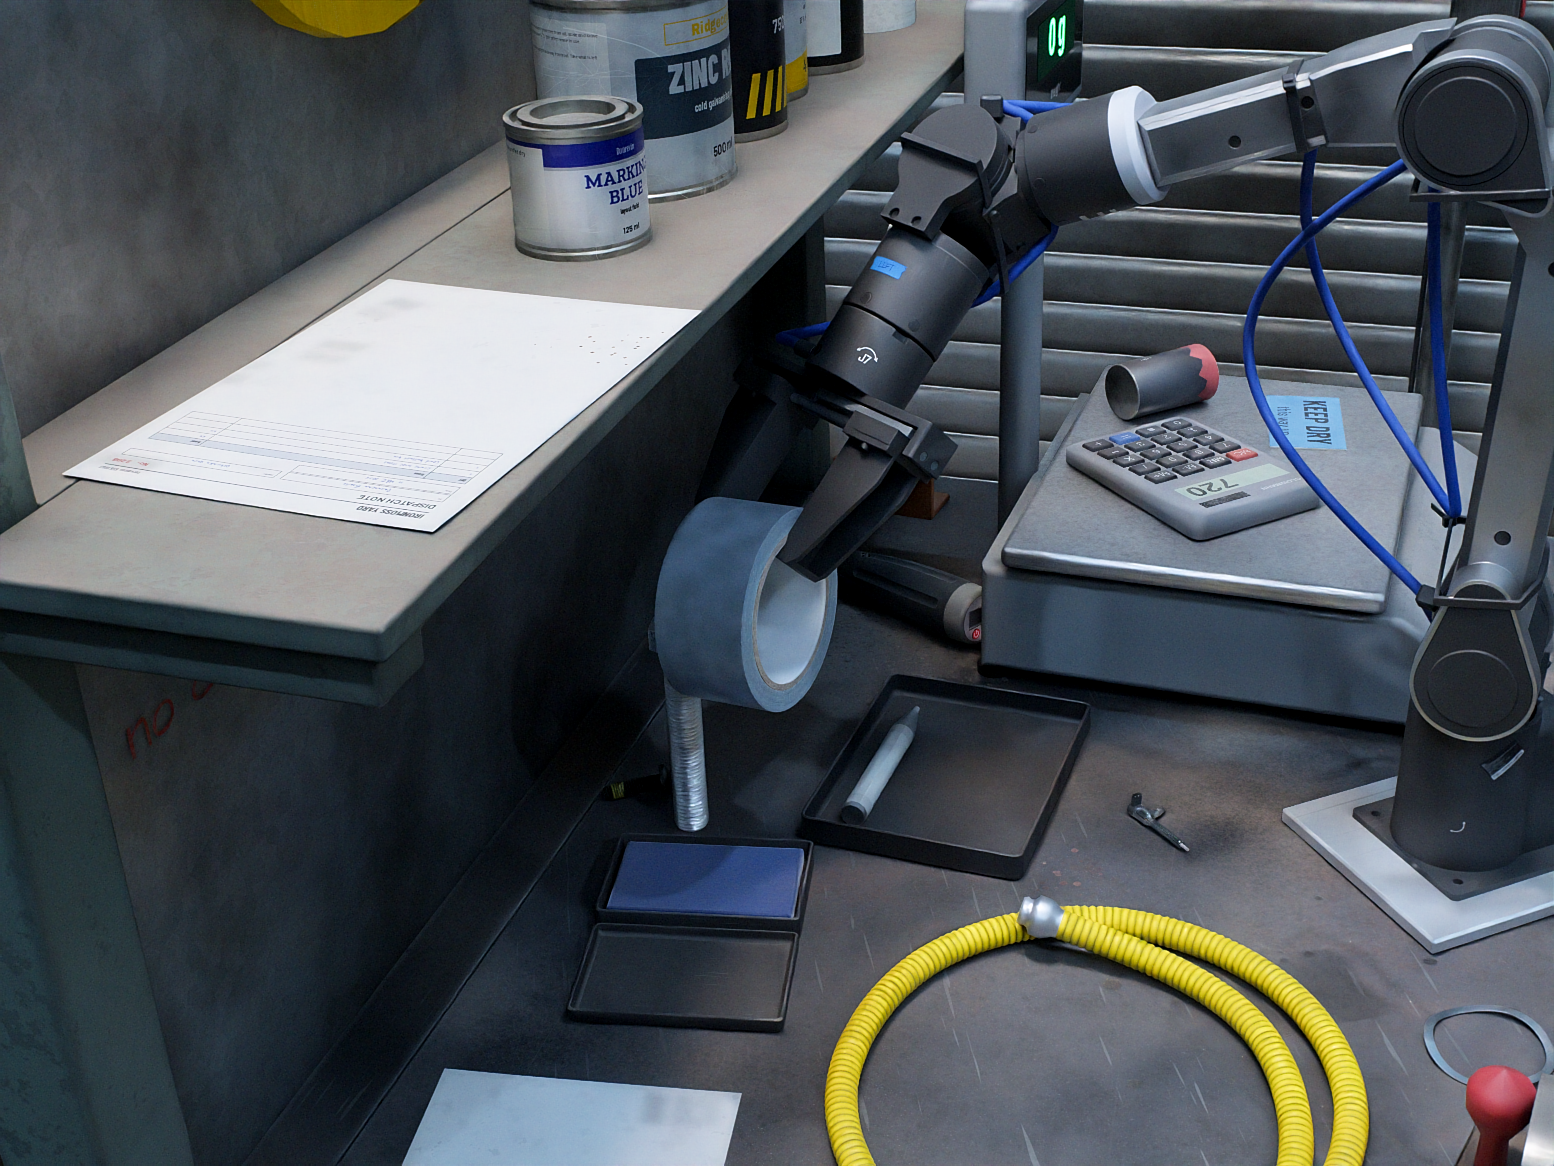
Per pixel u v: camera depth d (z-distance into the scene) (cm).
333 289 83.9
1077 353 290.4
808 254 145.1
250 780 88.0
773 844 109.5
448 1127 92.4
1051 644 123.4
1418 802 104.6
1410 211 265.0
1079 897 106.3
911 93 109.8
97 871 70.8
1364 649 116.1
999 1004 98.8
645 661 130.8
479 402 71.7
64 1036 70.3
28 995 69.8
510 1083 94.9
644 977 101.3
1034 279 127.7
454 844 108.9
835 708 124.6
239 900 88.2
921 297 99.7
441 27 96.9
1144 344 285.5
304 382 74.2
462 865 110.2
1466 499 132.0
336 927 97.1
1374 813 110.1
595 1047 97.1
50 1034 70.4
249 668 60.5
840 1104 90.6
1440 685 99.1
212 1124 88.2
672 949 103.2
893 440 96.4
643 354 75.3
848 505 97.3
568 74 91.0
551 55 91.3
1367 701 117.6
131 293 75.8
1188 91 267.0
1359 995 98.2
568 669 121.6
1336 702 118.3
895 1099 93.0
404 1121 93.0
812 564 100.1
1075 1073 94.1
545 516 115.7
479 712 110.1
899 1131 91.2
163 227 77.3
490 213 92.7
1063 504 125.5
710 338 139.5
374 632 57.0
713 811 114.9
